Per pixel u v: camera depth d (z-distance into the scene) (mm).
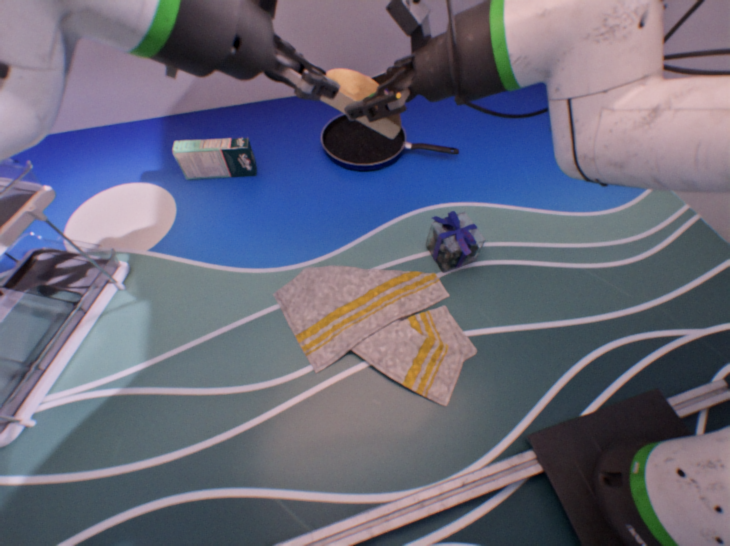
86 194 865
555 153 430
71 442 568
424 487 541
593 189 900
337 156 941
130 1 246
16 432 564
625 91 345
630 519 459
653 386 630
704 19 757
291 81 376
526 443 576
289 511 522
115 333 670
